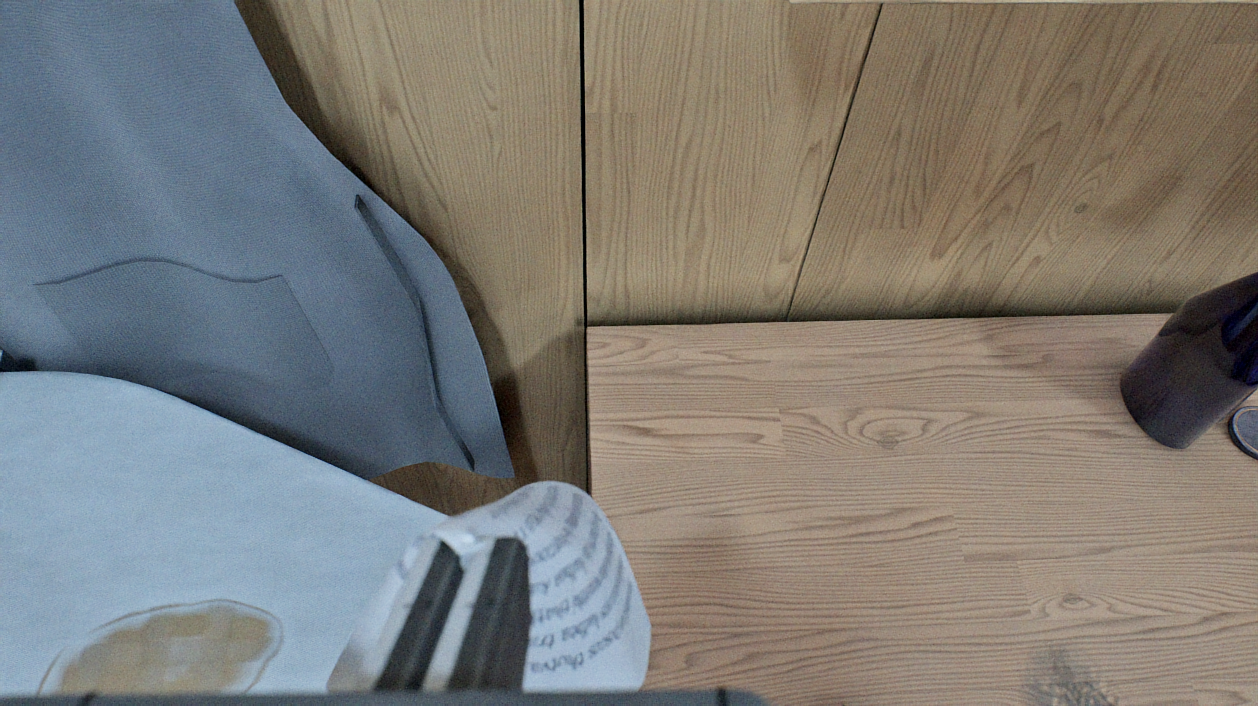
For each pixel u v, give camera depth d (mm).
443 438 920
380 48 563
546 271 755
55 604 624
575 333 833
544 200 684
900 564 695
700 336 797
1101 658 664
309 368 768
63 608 623
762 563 691
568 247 731
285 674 607
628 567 279
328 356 768
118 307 701
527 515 202
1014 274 795
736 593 678
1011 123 645
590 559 222
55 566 638
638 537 698
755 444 744
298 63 569
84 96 538
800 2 338
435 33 556
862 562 695
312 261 674
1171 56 603
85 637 614
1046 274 797
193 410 707
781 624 668
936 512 719
